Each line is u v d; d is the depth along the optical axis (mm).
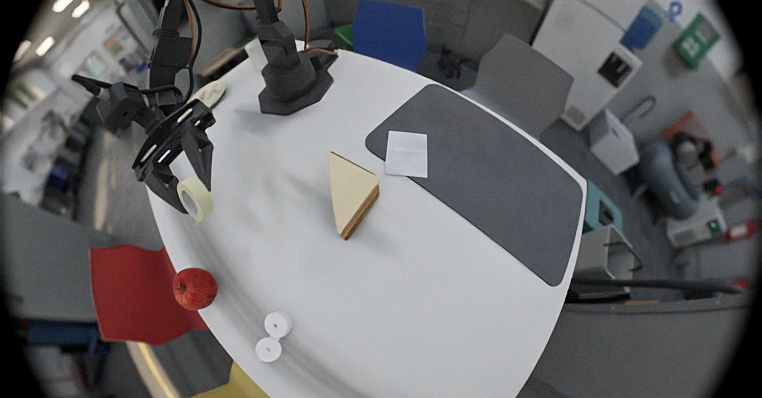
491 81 731
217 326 236
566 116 1378
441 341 239
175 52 153
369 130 385
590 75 817
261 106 418
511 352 220
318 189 336
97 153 1638
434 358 228
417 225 310
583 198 322
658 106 637
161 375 573
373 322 253
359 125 391
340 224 265
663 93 529
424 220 313
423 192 332
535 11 801
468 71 1656
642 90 711
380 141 369
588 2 462
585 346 274
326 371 221
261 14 251
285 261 288
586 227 625
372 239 302
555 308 240
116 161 1425
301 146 374
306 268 284
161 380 553
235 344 227
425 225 309
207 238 299
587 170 1211
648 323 139
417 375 218
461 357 226
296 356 228
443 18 1315
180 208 177
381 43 832
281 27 280
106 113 74
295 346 235
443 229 306
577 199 317
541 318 237
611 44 538
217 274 273
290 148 373
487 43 1281
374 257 291
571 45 775
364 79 456
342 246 298
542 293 254
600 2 401
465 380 209
